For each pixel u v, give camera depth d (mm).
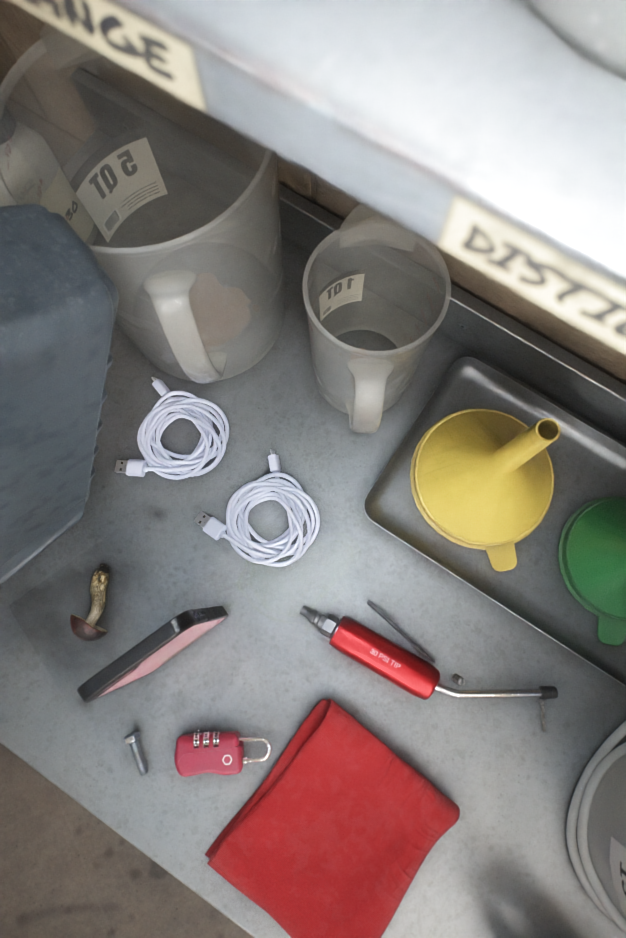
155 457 570
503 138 111
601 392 528
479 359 601
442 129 112
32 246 308
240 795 518
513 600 550
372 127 112
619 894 441
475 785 519
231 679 538
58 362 316
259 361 601
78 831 1327
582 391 545
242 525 560
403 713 531
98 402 379
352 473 577
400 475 575
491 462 498
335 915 492
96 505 572
